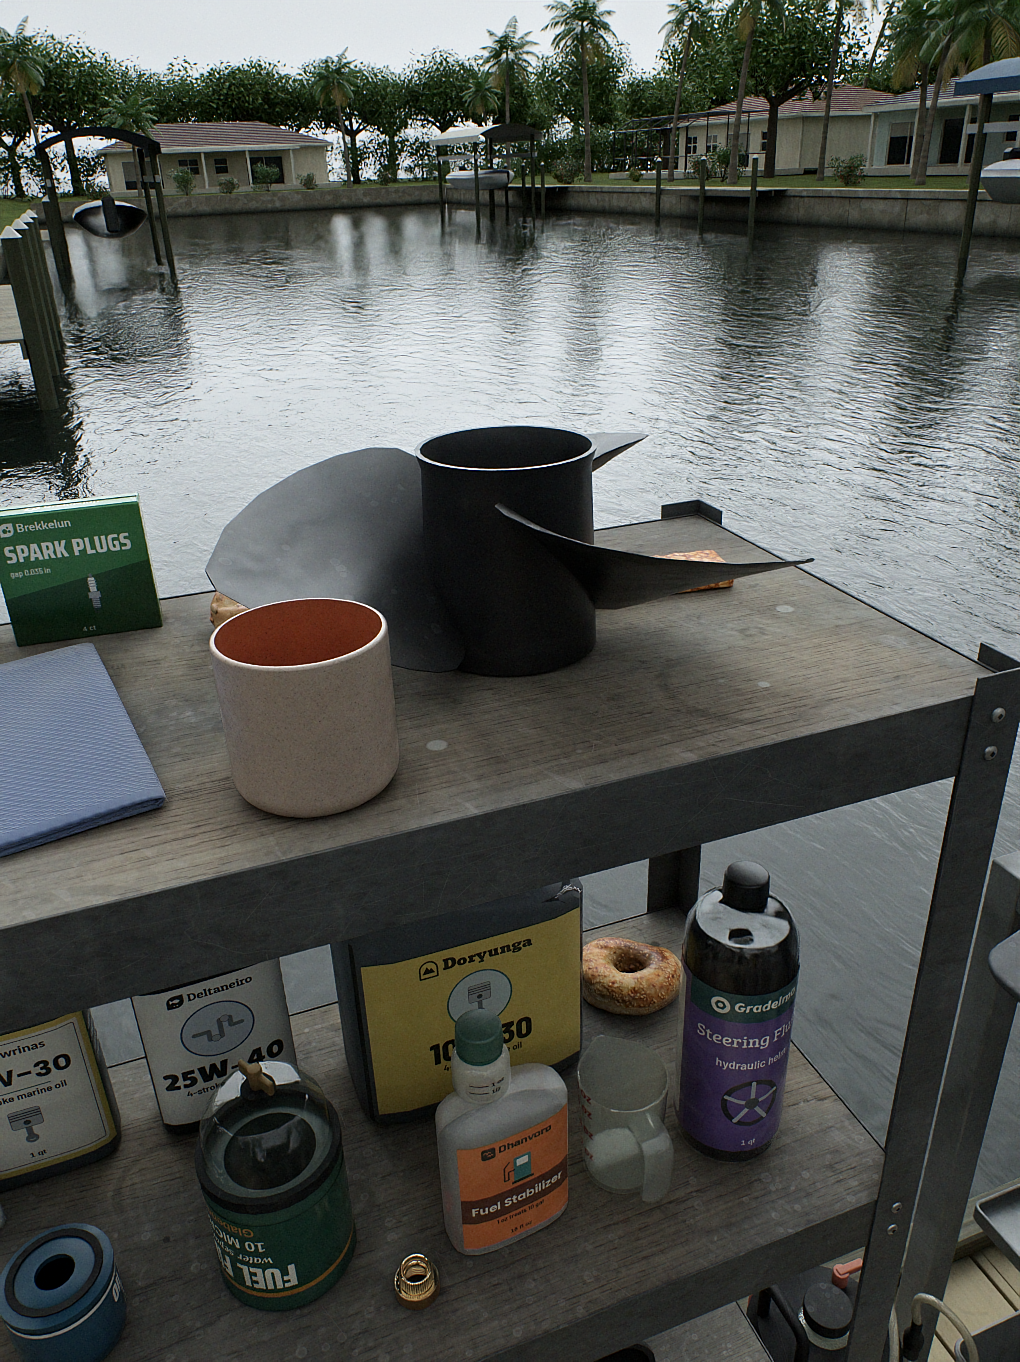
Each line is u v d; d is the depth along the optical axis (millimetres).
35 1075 735
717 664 604
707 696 568
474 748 527
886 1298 803
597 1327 680
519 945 771
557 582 579
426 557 602
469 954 757
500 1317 674
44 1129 757
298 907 458
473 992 774
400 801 485
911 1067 681
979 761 578
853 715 543
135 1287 701
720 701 563
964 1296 1583
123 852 457
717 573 529
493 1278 698
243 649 495
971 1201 1675
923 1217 1306
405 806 481
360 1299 688
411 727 549
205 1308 687
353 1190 762
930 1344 1408
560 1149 702
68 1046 738
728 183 49240
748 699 564
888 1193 738
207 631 674
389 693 475
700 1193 750
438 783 498
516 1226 709
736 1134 750
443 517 571
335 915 467
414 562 598
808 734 526
